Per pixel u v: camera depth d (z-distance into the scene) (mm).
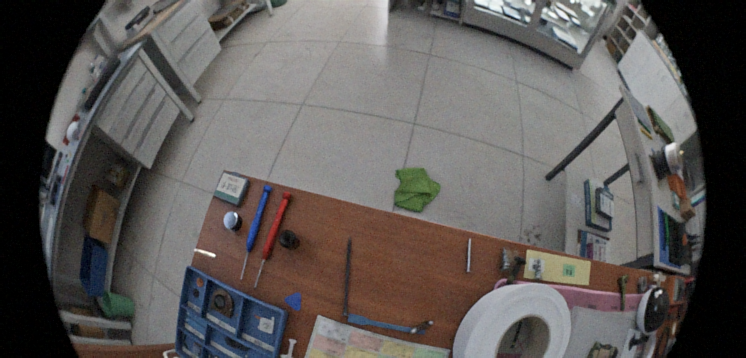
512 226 1084
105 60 620
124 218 1162
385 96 1339
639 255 376
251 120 1329
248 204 354
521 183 1152
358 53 1478
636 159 425
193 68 1215
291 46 1552
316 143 1253
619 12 1232
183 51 1050
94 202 777
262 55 1543
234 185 353
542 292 241
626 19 1047
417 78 1384
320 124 1291
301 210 349
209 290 305
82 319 442
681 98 536
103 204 837
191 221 1140
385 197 1150
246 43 1634
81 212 782
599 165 1179
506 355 268
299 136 1272
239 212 350
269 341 285
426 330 292
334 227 340
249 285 315
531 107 1317
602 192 839
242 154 1255
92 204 774
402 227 337
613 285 280
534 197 1125
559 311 230
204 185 1206
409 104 1317
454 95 1337
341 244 332
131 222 1150
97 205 781
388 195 1152
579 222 901
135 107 823
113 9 451
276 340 272
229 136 1303
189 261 1068
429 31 1565
